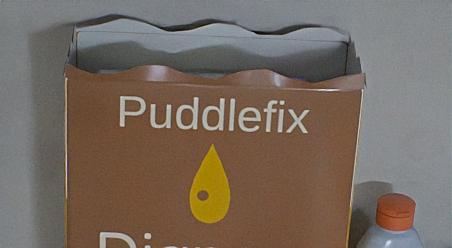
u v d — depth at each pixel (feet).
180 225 3.385
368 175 3.807
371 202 3.850
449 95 3.692
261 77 3.204
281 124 3.265
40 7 3.543
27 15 3.553
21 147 3.741
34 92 3.661
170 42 3.514
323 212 3.392
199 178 3.323
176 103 3.221
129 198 3.338
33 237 3.883
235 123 3.255
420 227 3.894
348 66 3.529
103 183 3.314
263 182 3.339
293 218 3.394
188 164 3.300
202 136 3.266
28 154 3.752
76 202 3.336
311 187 3.353
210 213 3.372
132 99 3.209
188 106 3.227
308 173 3.334
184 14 3.561
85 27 3.479
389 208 3.584
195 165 3.303
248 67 3.562
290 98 3.233
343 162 3.326
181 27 3.579
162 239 3.402
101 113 3.222
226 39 3.519
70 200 3.334
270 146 3.292
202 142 3.274
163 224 3.381
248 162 3.309
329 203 3.381
